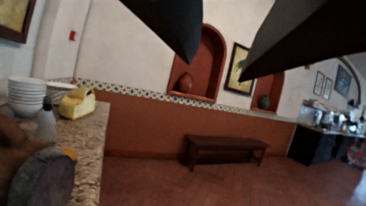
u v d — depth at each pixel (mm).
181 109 2333
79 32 1566
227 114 2658
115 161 1973
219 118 2612
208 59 2582
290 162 3215
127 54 1923
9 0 507
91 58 1777
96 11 1683
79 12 1365
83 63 1754
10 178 127
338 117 4371
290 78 3141
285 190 1986
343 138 3731
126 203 1300
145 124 2181
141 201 1376
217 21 2272
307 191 2000
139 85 2053
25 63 824
